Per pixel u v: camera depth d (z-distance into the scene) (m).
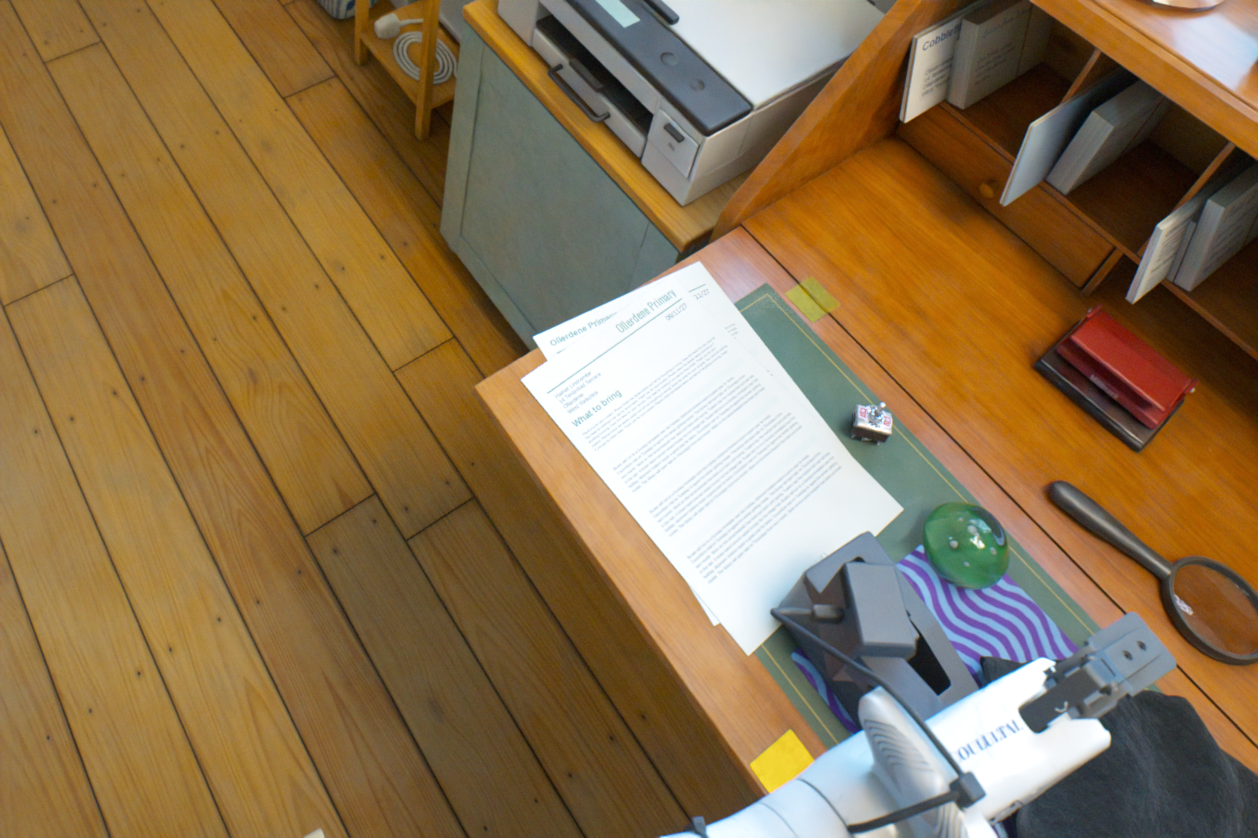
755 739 0.904
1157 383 1.066
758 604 0.976
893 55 1.212
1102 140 1.142
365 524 1.734
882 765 0.605
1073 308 1.207
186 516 1.730
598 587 1.686
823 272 1.224
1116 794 0.861
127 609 1.632
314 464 1.797
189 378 1.892
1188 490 1.069
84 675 1.569
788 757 0.896
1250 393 1.145
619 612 1.662
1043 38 1.316
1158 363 1.099
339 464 1.799
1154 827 0.853
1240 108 0.978
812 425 1.096
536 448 1.068
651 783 1.511
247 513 1.738
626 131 1.468
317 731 1.535
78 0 2.523
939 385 1.134
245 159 2.227
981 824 0.564
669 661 0.943
